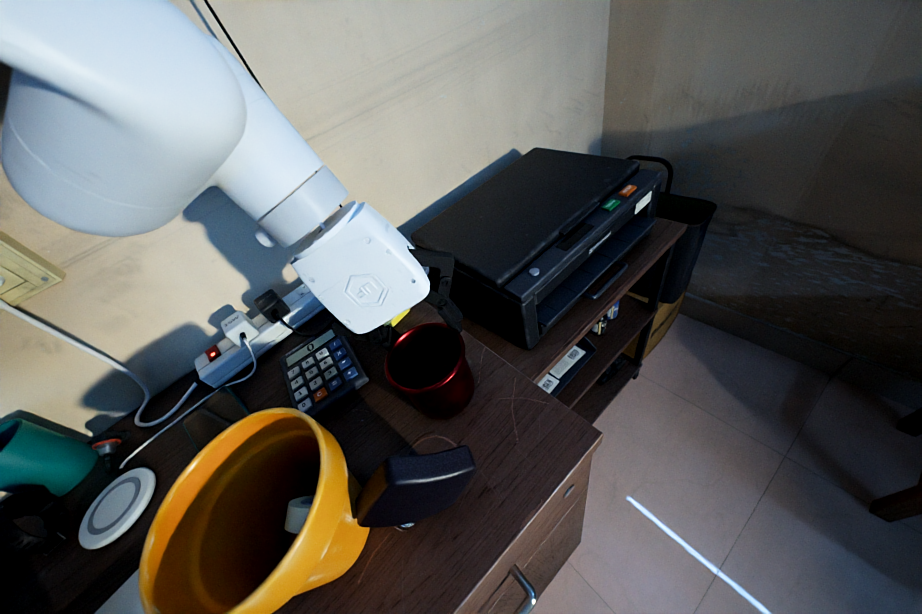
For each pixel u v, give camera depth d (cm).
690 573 76.4
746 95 72.3
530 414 34.5
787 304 93.1
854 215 71.4
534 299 48.7
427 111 63.2
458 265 55.1
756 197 82.7
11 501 37.8
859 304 80.6
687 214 85.0
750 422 93.1
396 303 30.9
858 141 64.4
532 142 84.9
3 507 37.1
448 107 65.6
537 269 48.7
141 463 44.9
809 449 85.5
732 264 97.6
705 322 116.3
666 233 66.2
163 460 44.1
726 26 68.1
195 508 26.2
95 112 12.6
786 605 69.3
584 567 82.1
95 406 50.7
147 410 52.0
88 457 46.6
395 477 22.7
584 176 60.7
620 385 101.9
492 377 38.8
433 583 27.2
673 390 104.7
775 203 80.6
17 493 38.7
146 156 14.4
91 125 13.1
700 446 92.6
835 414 89.0
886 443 82.2
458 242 57.6
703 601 72.9
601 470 95.3
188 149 14.8
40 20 10.4
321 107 51.8
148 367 52.8
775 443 88.3
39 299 41.7
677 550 79.6
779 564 73.5
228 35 38.5
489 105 71.5
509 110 75.5
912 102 57.1
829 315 87.0
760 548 76.0
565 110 87.3
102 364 48.9
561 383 78.0
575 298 53.9
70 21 10.9
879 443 82.5
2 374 42.7
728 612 70.9
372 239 27.1
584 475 36.5
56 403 47.5
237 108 15.9
